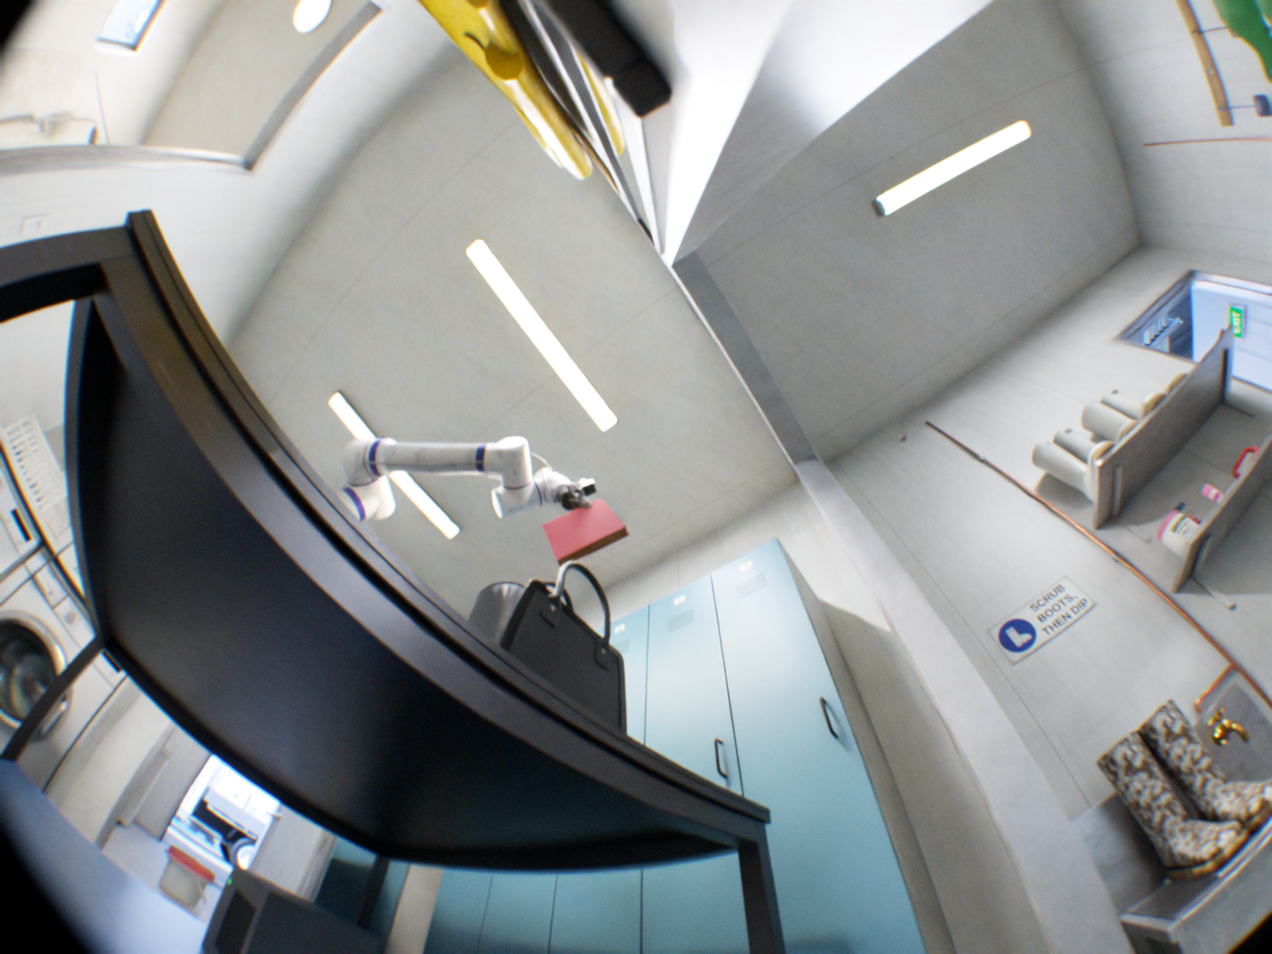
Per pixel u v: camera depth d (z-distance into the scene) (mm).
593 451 2321
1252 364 1672
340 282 1835
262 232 1425
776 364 2147
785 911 499
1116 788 424
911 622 855
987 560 1276
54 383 574
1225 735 306
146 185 605
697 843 582
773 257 1918
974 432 1810
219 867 1688
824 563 1804
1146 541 854
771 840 648
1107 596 858
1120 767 434
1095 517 1011
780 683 989
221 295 1477
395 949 629
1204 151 896
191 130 1223
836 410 2267
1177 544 677
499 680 365
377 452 1090
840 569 1716
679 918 566
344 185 1618
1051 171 1656
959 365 2169
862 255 1914
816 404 2248
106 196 455
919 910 408
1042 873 294
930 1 60
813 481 1552
